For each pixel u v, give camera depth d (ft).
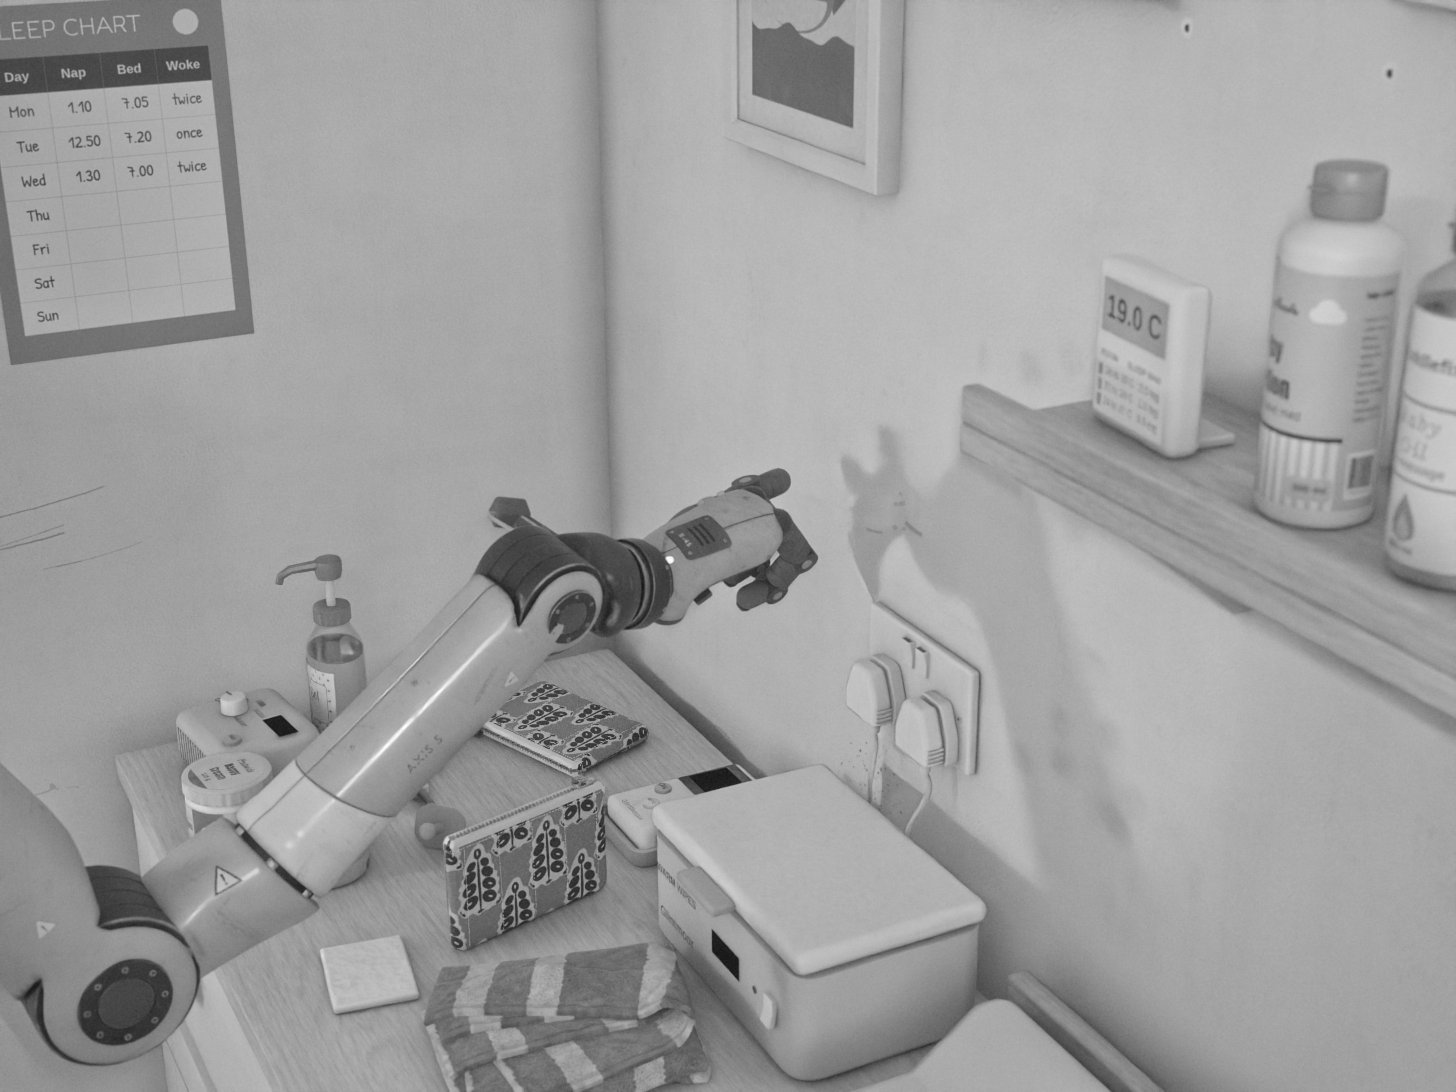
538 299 6.493
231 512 6.265
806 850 4.990
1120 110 4.078
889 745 5.408
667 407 6.303
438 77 6.102
